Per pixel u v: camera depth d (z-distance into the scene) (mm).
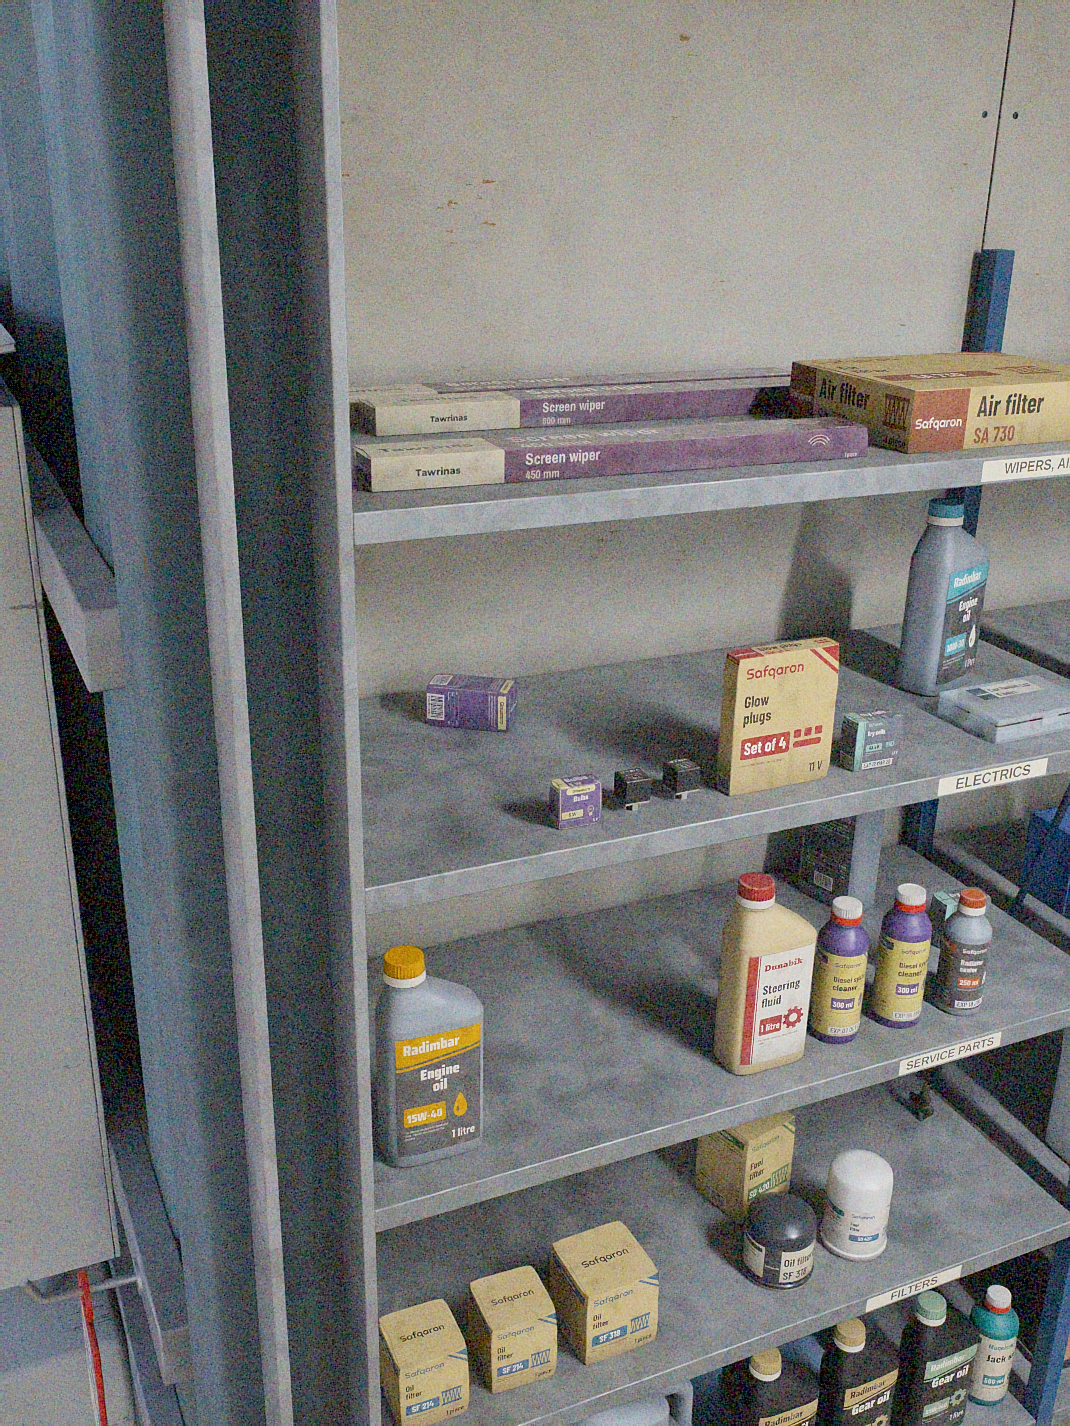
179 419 499
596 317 1637
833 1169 1807
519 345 1610
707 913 1926
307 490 528
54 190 674
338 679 529
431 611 1682
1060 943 1901
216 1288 642
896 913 1644
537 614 1744
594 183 1579
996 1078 2183
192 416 499
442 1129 1433
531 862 1309
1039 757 1546
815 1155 2009
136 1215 861
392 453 1187
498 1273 1660
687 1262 1811
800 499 1291
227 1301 647
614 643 1806
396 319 1540
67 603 664
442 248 1533
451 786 1444
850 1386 1890
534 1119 1512
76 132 510
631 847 1352
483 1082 1570
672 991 1747
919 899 1627
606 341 1653
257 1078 570
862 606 1956
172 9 438
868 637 1912
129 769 731
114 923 1044
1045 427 1430
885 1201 1790
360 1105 596
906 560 1960
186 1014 587
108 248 480
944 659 1687
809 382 1498
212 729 546
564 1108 1531
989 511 1992
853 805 1454
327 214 462
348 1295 667
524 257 1575
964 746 1566
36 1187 918
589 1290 1624
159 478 504
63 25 502
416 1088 1401
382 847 1317
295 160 485
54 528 746
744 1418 1869
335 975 600
